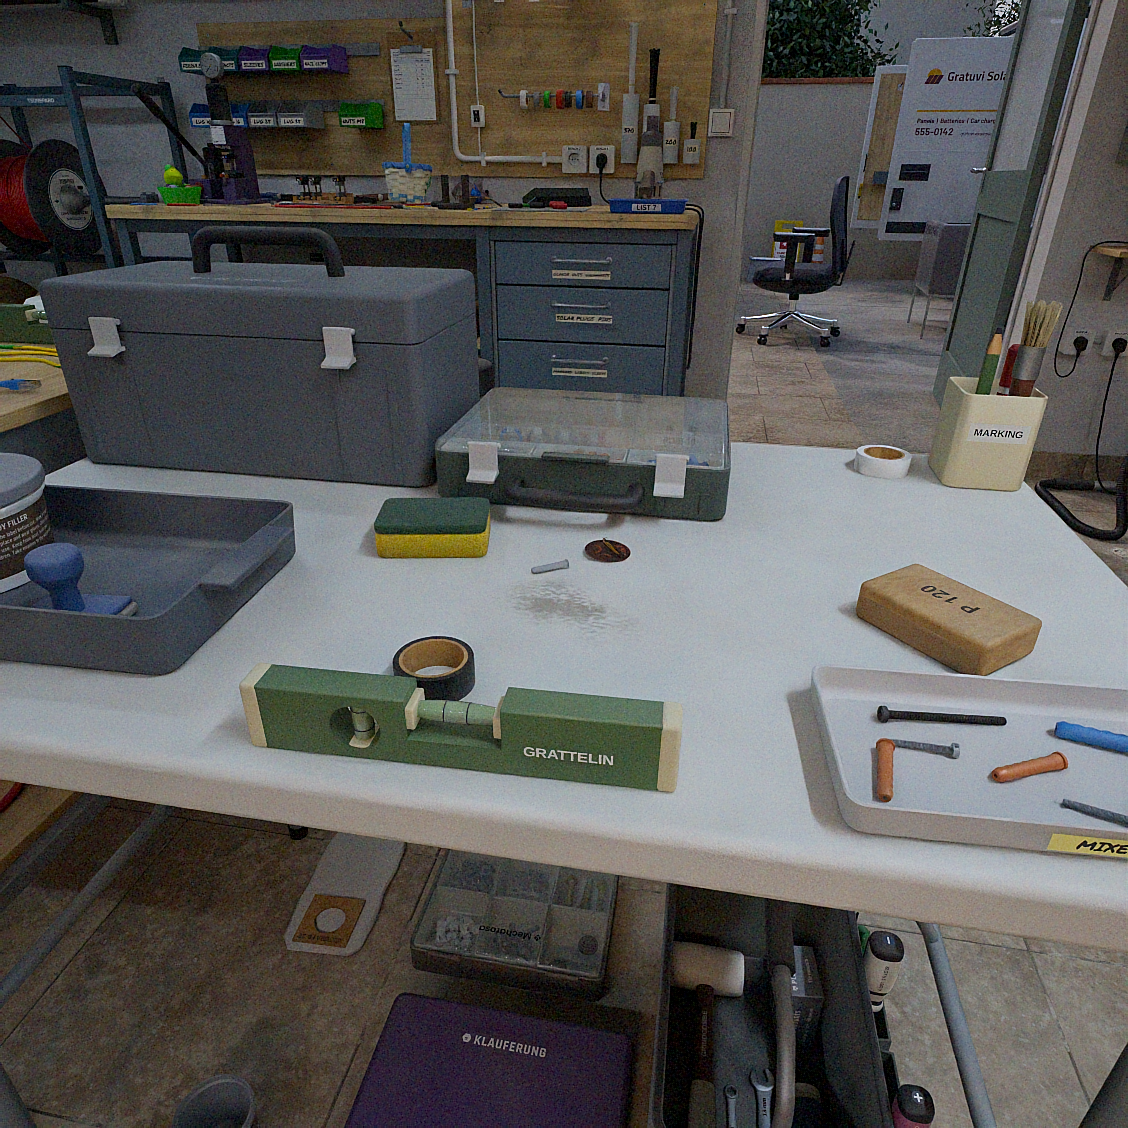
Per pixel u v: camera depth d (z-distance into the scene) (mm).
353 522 680
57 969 1067
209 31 2666
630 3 2411
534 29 2489
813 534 664
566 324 2279
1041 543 651
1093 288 2548
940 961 752
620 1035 904
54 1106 912
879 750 401
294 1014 1013
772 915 771
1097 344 2620
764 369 4378
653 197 2363
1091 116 2344
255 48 2660
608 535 660
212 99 2357
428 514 622
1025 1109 916
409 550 613
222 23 2647
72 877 1206
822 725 412
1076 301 2574
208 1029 994
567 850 377
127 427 779
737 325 5643
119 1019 1005
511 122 2623
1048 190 2554
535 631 521
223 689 460
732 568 606
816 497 741
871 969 836
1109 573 603
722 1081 934
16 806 917
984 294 3114
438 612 542
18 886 850
